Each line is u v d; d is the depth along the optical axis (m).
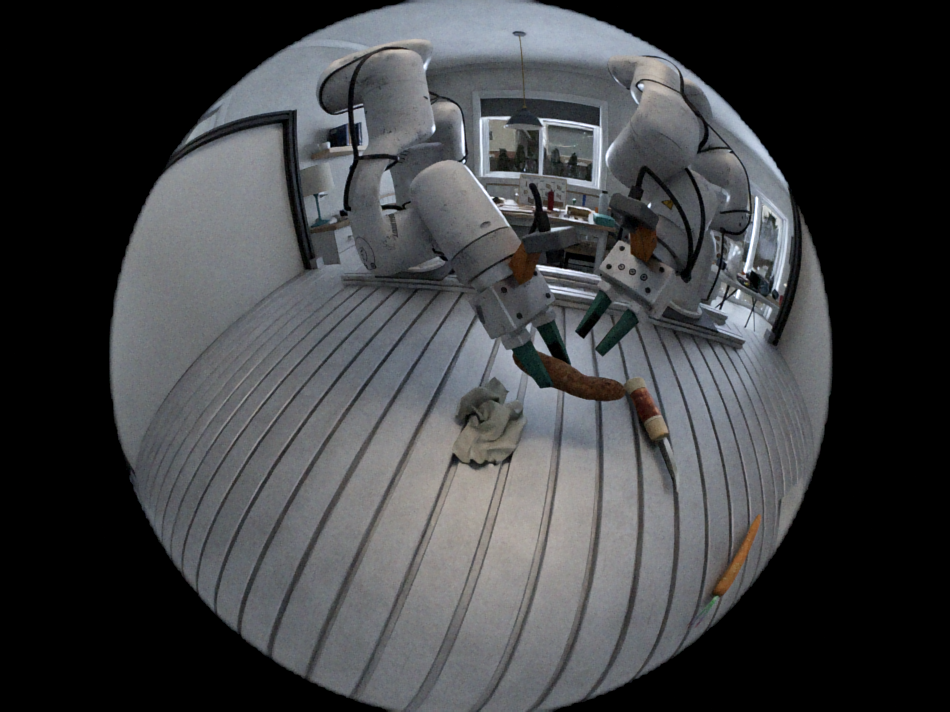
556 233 0.183
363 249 0.266
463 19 0.564
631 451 0.278
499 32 0.815
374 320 0.519
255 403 0.344
